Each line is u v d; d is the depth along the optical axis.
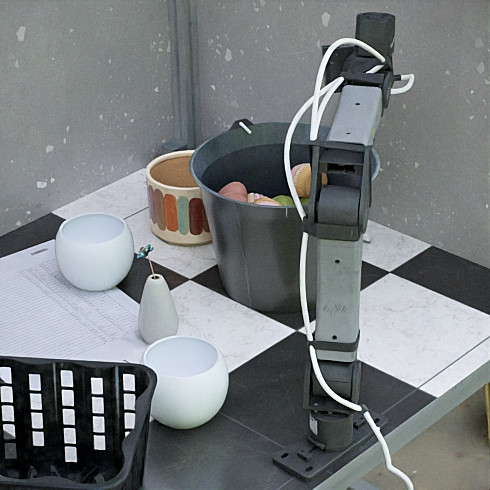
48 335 2.478
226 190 2.559
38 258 2.702
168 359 2.305
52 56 2.721
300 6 2.709
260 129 2.632
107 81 2.849
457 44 2.491
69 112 2.801
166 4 2.898
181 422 2.214
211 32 2.904
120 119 2.911
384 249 2.705
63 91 2.771
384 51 2.246
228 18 2.855
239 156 2.627
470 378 2.364
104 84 2.845
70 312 2.539
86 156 2.876
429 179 2.655
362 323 2.491
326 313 2.111
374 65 2.239
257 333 2.471
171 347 2.294
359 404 2.274
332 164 2.061
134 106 2.929
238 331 2.478
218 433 2.235
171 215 2.686
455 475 3.454
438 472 3.465
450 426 3.618
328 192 2.039
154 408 2.211
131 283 2.619
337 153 2.054
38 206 2.825
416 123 2.624
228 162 2.615
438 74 2.545
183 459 2.182
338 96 2.732
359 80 2.186
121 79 2.875
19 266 2.678
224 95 2.950
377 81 2.185
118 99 2.888
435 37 2.518
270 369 2.379
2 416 2.283
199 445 2.210
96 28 2.779
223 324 2.497
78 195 2.896
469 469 3.472
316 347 2.121
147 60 2.912
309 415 2.269
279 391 2.326
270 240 2.421
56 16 2.695
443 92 2.553
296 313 2.522
